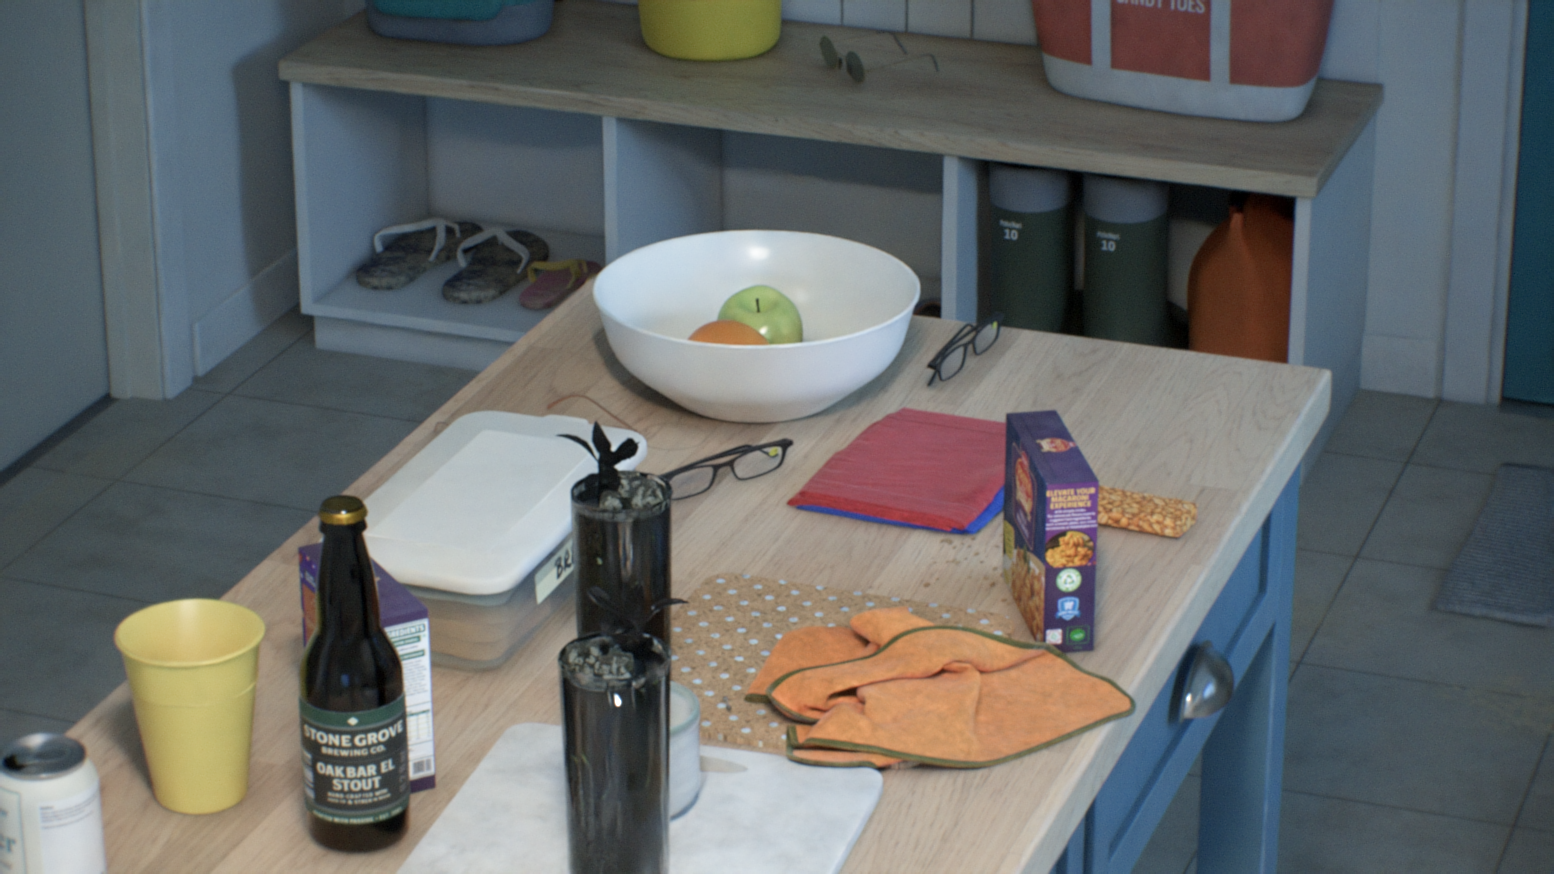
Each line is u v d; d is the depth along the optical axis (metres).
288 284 5.856
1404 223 5.461
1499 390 5.503
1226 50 5.172
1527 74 5.319
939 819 2.480
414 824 2.476
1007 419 2.760
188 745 2.457
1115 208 5.212
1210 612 2.992
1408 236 5.466
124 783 2.526
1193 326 5.318
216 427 5.449
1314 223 5.089
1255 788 3.279
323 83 5.489
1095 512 2.663
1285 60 5.169
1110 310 5.279
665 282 3.207
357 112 5.706
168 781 2.477
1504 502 5.163
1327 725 4.594
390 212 5.864
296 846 2.449
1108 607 2.770
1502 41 5.296
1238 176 5.056
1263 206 5.257
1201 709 2.900
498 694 2.646
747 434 3.064
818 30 5.621
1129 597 2.785
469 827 2.449
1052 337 3.255
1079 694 2.637
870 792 2.491
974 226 5.323
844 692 2.614
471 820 2.458
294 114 5.542
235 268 5.708
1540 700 4.649
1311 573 4.988
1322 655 4.767
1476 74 5.327
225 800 2.488
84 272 5.435
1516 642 4.797
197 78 5.512
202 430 5.439
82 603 4.916
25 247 5.269
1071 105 5.296
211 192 5.602
